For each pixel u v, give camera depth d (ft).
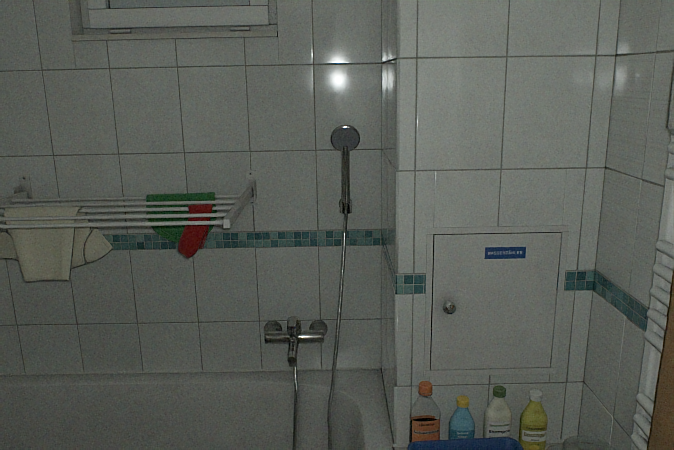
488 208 4.436
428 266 4.537
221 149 5.702
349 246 5.966
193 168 5.745
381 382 6.012
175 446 6.225
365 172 5.773
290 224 5.899
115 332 6.179
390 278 4.997
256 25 5.616
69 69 5.501
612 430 4.318
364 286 6.076
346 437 5.815
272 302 6.110
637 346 3.939
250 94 5.573
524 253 4.521
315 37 5.447
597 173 4.377
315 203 5.847
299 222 5.895
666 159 3.553
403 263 4.539
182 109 5.601
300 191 5.815
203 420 6.171
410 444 4.437
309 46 5.467
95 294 6.068
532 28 4.109
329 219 5.890
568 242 4.511
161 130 5.649
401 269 4.552
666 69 3.531
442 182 4.382
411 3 4.059
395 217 4.497
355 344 6.241
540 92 4.221
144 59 5.480
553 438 4.951
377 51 5.484
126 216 4.698
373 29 5.434
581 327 4.693
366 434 5.142
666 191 3.150
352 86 5.563
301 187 5.805
